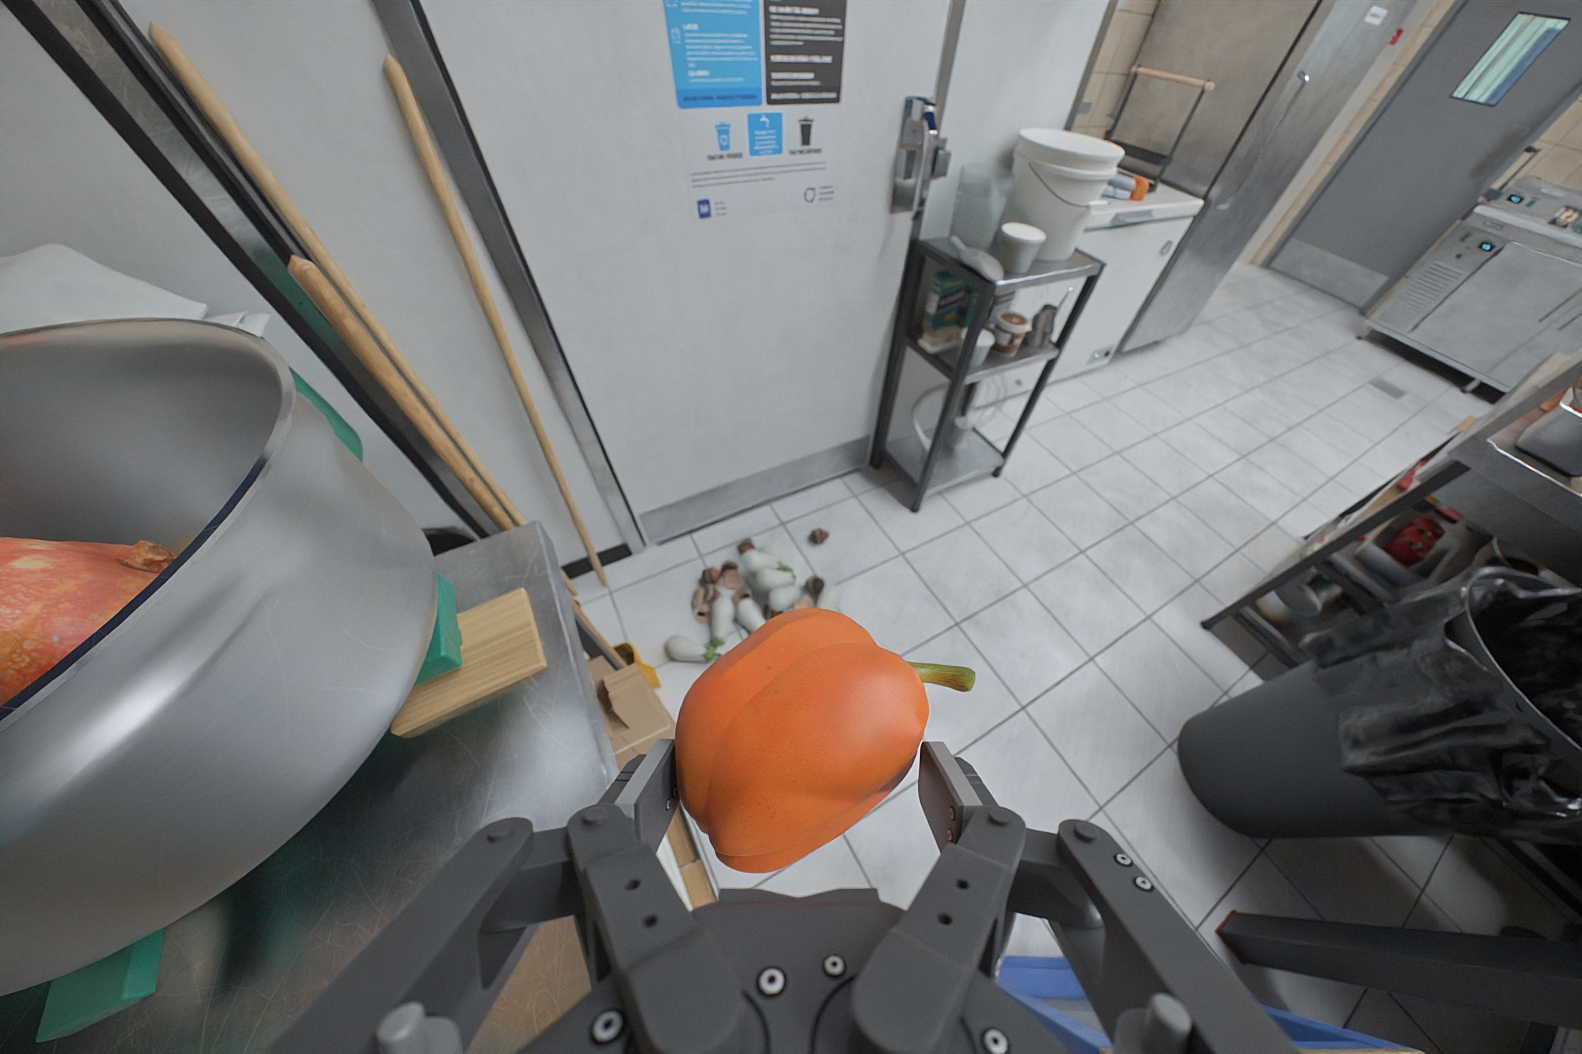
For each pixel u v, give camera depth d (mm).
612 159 799
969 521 1830
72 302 459
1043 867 94
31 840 165
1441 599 758
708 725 125
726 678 131
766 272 1113
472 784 396
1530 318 2481
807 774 115
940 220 1247
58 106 477
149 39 479
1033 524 1842
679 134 820
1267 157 1839
